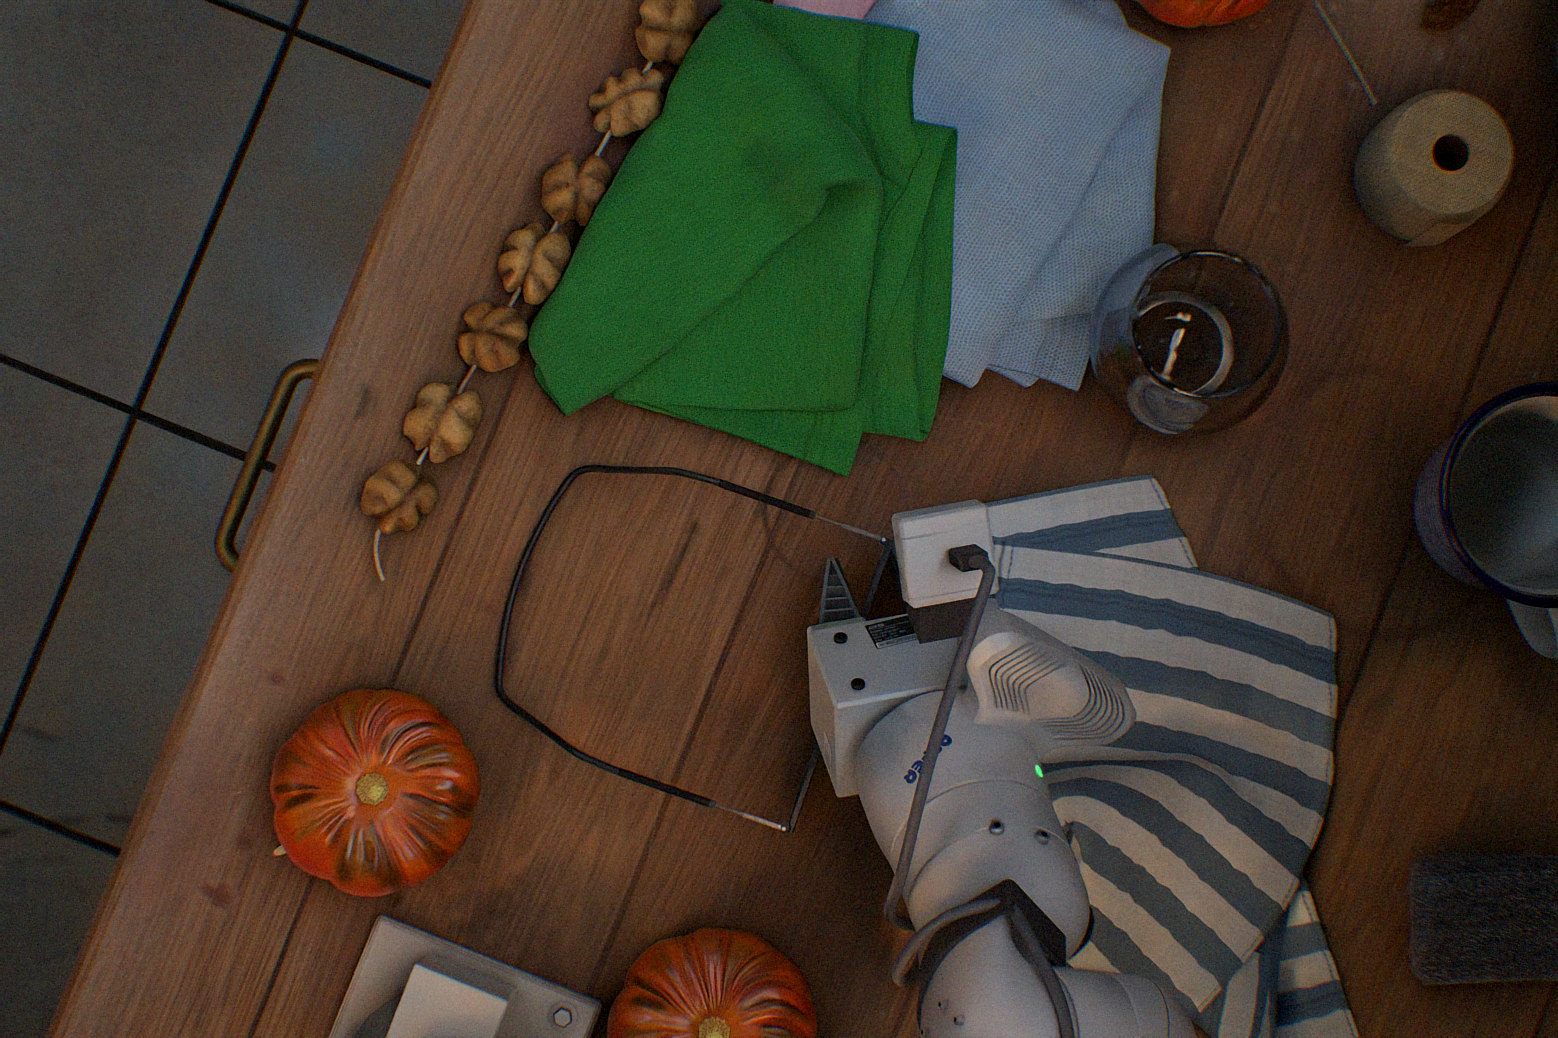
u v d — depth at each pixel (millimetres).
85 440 2301
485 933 1439
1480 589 1446
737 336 1437
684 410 1441
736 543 1447
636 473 1424
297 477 1448
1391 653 1445
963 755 1279
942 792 1270
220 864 1440
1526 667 1445
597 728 1443
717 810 1441
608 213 1424
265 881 1440
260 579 1446
